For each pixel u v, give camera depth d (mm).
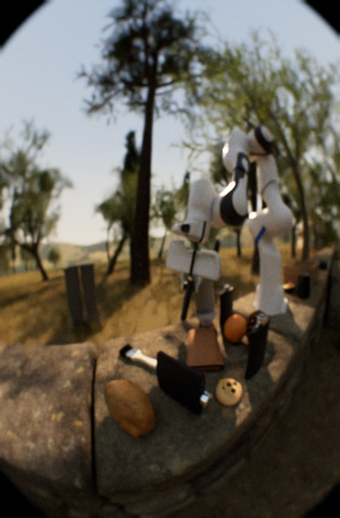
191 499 200
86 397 225
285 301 575
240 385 242
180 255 495
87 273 1899
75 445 105
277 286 513
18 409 84
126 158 12115
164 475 100
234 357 346
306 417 384
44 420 113
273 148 2838
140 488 79
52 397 177
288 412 513
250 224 620
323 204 7424
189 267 476
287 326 402
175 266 499
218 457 184
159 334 514
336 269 1329
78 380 259
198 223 443
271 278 521
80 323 1817
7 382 114
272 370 256
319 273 882
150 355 397
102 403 217
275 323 447
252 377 261
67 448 92
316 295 534
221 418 187
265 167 509
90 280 1933
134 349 400
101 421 175
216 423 180
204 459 126
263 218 532
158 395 258
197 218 443
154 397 253
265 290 544
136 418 157
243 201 381
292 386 431
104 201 25711
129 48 3043
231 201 379
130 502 99
